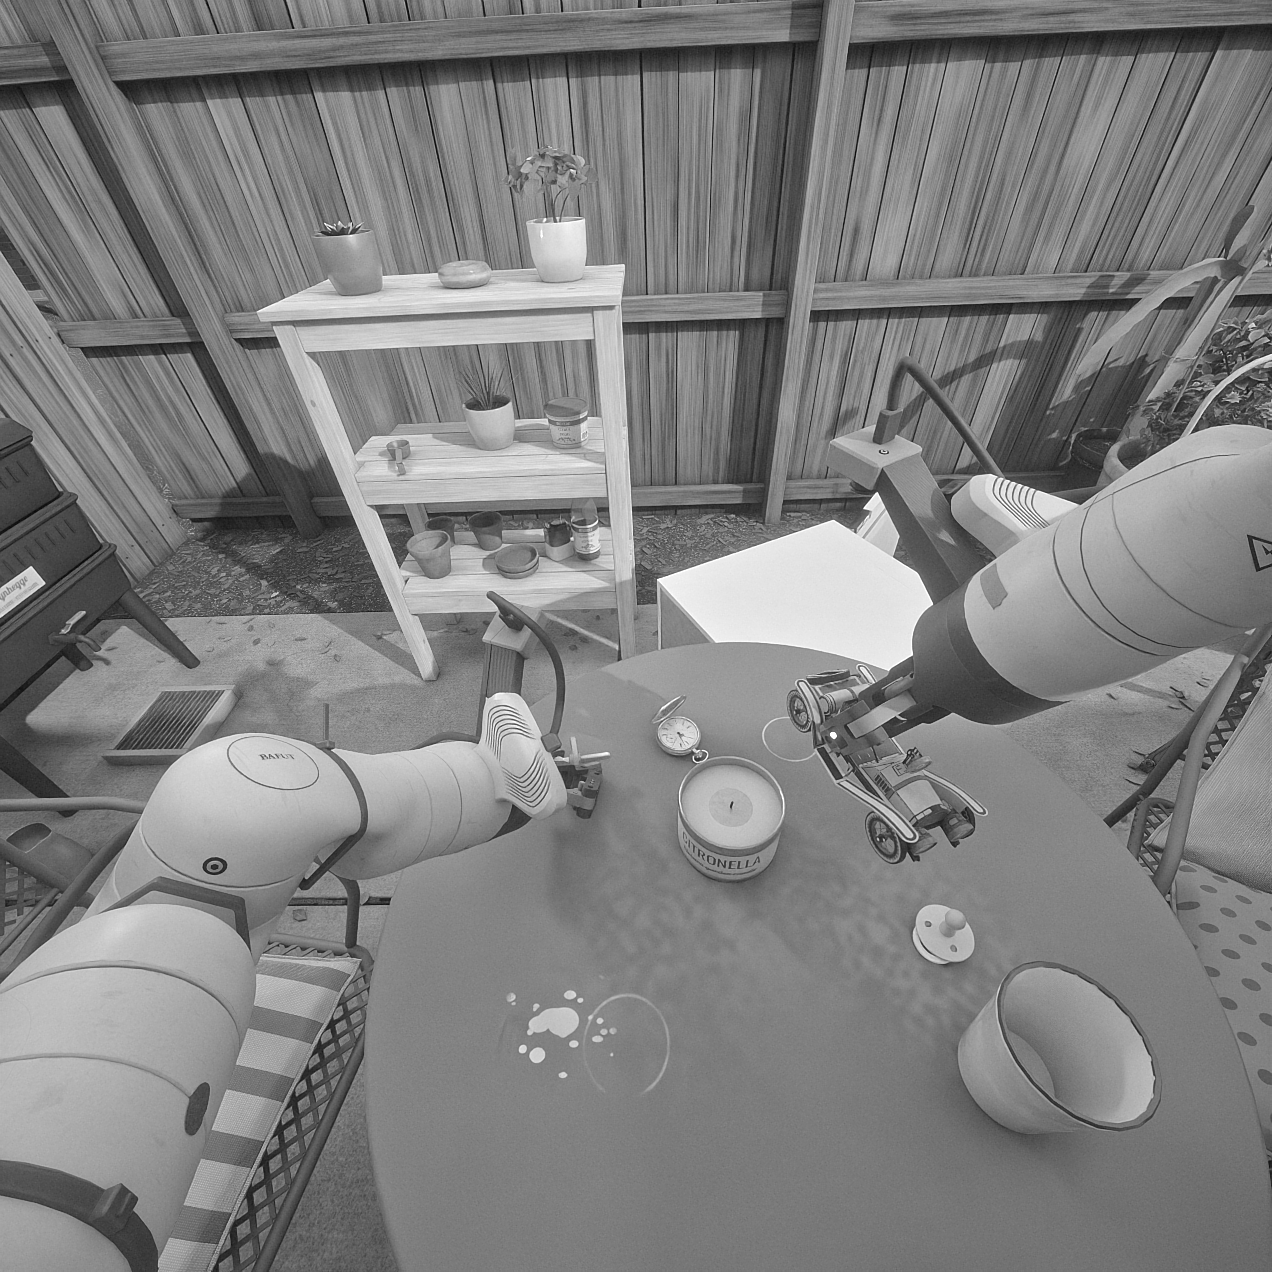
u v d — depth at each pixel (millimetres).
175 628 1900
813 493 2240
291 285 1795
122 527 2073
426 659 1606
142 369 1969
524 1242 328
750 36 1392
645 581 2006
